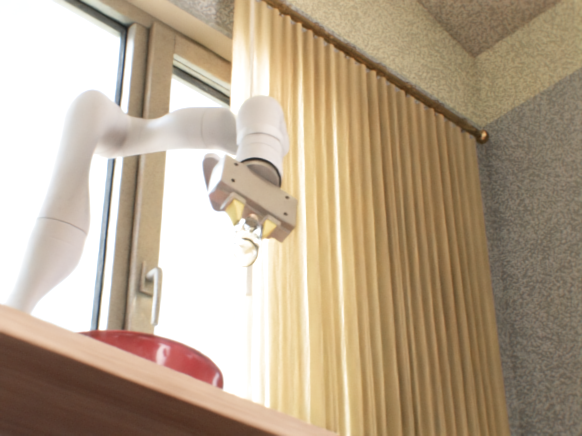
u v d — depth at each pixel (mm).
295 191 2660
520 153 3340
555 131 3270
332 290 2606
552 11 3473
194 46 2816
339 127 2897
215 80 2835
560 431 2857
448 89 3466
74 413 1275
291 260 2518
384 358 2627
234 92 2657
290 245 2540
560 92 3314
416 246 2880
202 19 2808
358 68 3078
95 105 1948
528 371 3005
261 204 1624
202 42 2872
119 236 2407
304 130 2796
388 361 2615
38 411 1270
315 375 2425
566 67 3336
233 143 1871
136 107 2614
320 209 2690
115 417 1283
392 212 2866
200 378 1537
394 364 2602
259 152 1703
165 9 2780
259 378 2313
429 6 3575
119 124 1973
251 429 1309
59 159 1932
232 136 1877
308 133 2781
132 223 2449
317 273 2553
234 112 2624
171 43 2761
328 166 2799
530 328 3058
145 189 2487
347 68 3044
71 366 1186
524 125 3373
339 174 2818
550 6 3479
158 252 2432
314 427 1365
